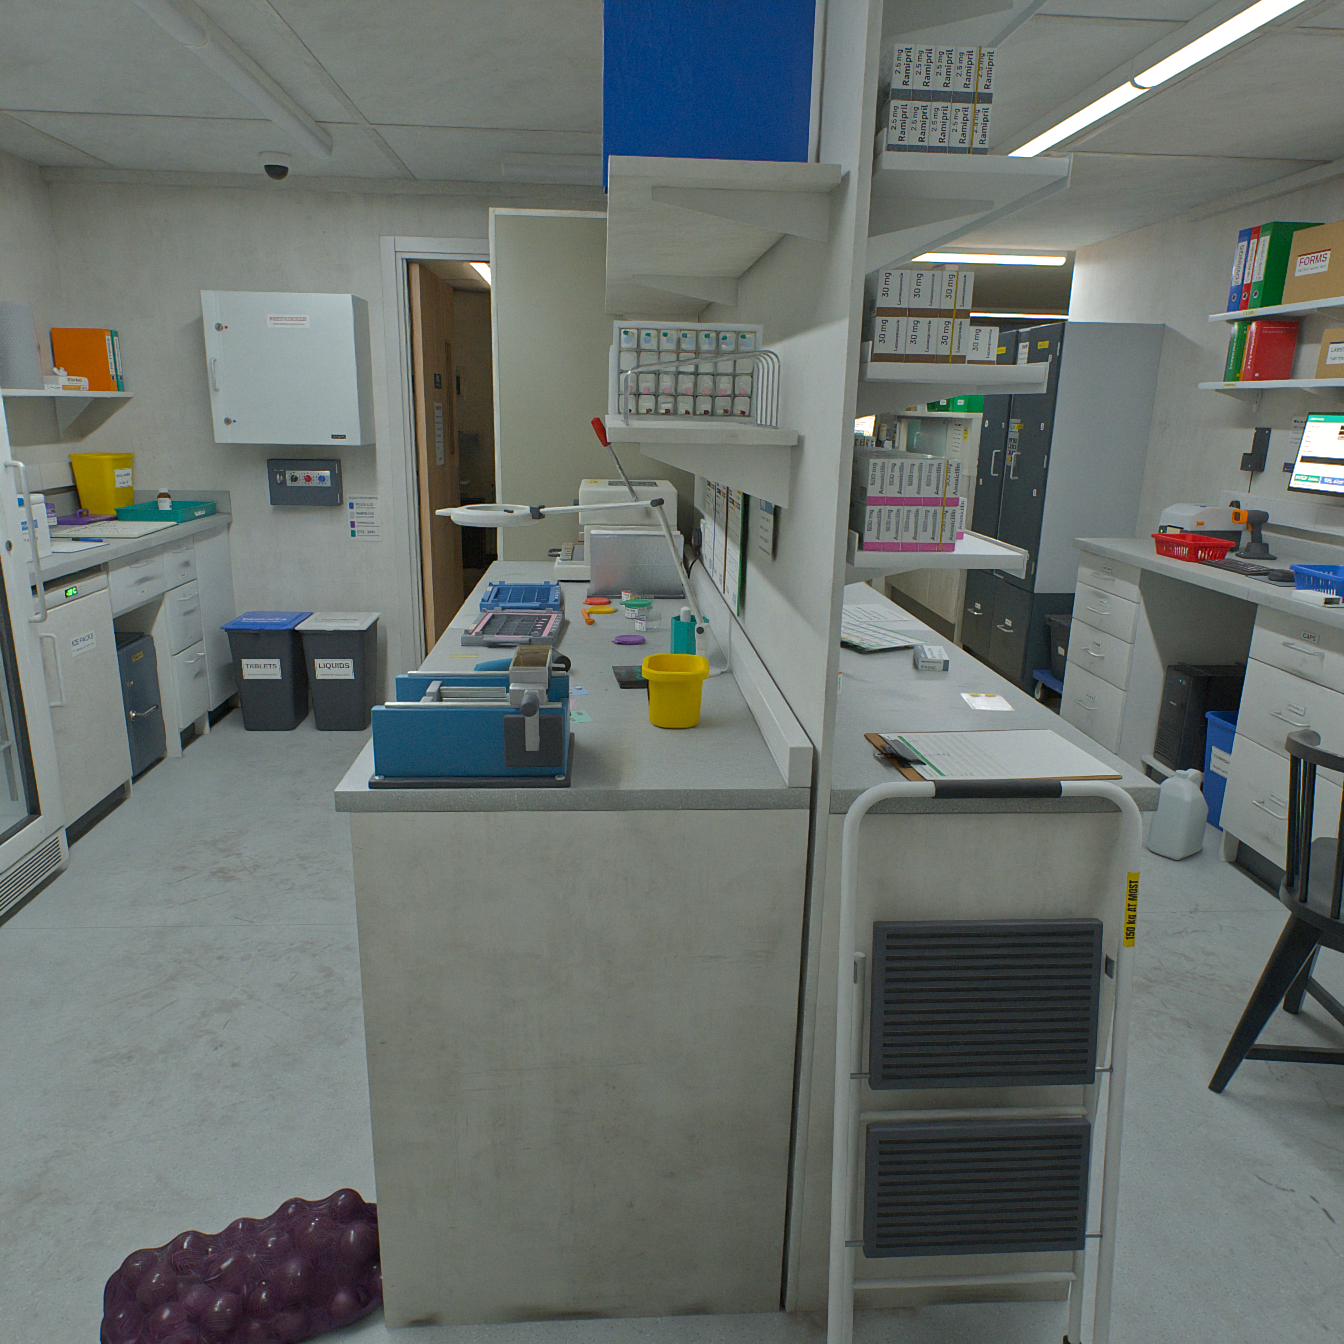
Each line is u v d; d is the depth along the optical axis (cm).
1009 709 178.4
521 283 310.5
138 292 426.9
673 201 127.6
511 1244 157.0
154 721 394.4
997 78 276.1
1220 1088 218.5
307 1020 238.2
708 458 154.5
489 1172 153.1
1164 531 400.5
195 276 426.6
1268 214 399.2
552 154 369.8
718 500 247.5
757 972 146.9
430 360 469.7
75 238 419.8
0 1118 204.1
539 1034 147.3
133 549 358.1
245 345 408.1
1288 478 387.2
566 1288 159.9
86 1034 231.3
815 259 142.7
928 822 142.3
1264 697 308.2
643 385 168.9
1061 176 121.3
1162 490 474.4
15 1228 177.3
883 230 136.2
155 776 388.2
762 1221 158.9
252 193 419.6
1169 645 387.9
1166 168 373.2
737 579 211.9
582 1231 157.2
